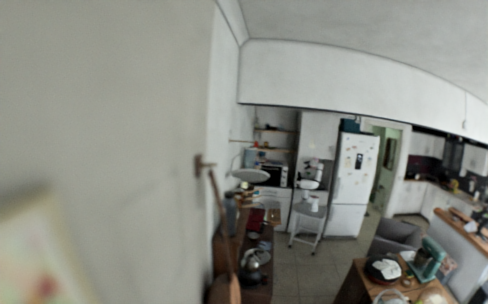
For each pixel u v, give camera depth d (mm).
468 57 533
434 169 3433
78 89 208
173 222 572
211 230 1043
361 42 1105
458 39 459
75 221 212
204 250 919
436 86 1168
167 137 512
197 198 792
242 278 1134
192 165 716
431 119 1247
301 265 2391
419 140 3329
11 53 79
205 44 706
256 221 1796
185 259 667
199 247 838
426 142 3294
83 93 220
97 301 199
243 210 1404
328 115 2732
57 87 169
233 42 1204
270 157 3569
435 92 1184
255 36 1343
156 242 464
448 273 1124
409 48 906
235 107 1501
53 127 173
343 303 1316
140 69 353
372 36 956
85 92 223
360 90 1343
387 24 739
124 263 322
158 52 405
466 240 1123
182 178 632
